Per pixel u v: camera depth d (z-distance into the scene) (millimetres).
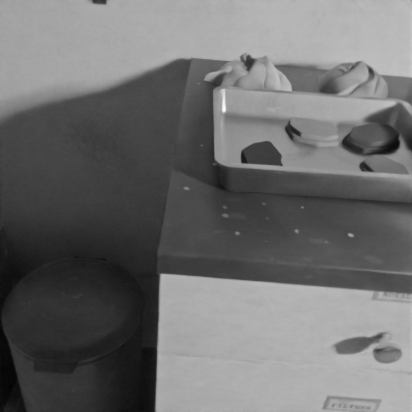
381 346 518
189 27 854
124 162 1025
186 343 562
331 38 856
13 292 965
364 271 456
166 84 918
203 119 678
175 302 522
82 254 1187
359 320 527
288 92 675
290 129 650
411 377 584
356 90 758
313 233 493
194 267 462
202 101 724
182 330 549
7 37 877
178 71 902
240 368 587
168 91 927
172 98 935
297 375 590
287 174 520
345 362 572
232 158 591
